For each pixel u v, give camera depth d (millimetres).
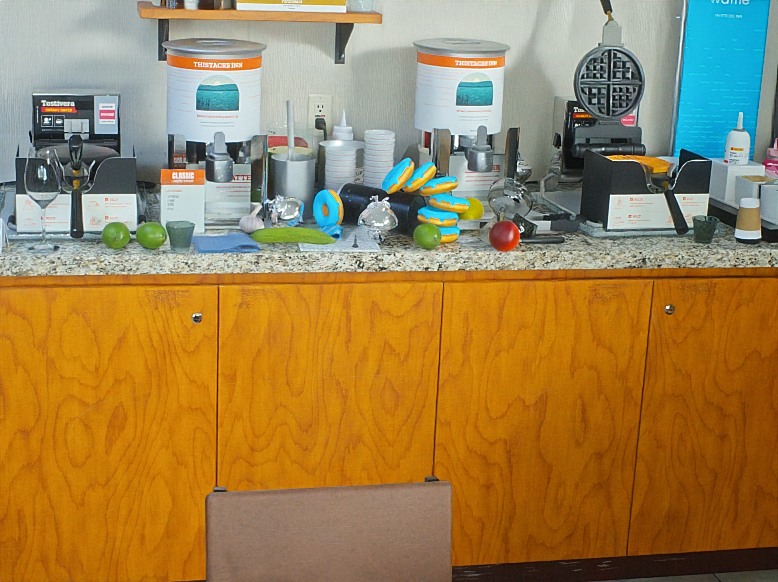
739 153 3817
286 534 2137
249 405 3313
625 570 3729
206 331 3243
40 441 3234
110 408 3247
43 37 3750
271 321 3268
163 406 3271
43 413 3217
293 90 3925
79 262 3134
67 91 3588
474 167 3658
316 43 3902
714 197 3854
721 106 4110
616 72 3806
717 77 4083
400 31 3940
